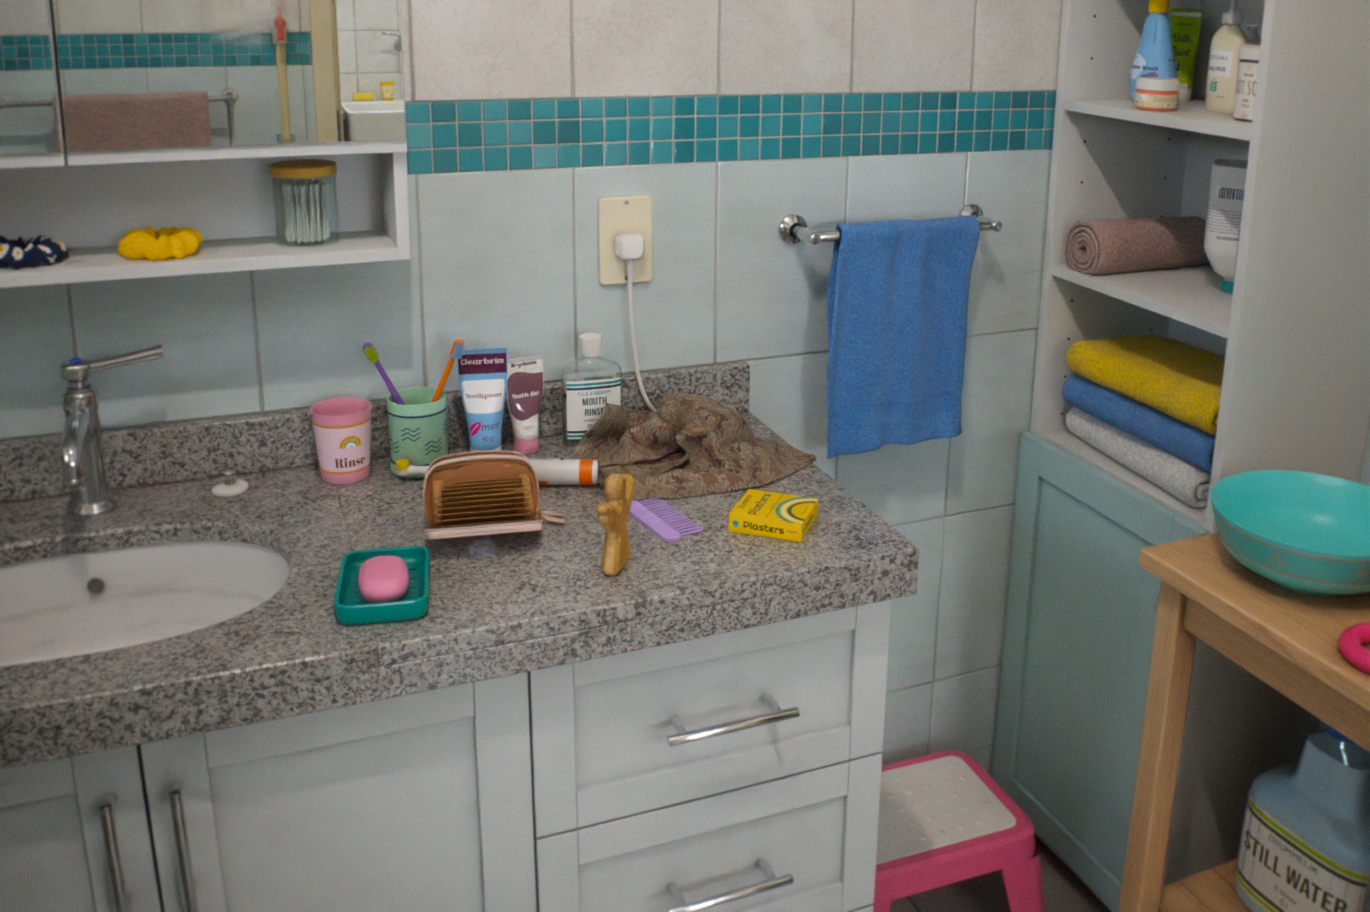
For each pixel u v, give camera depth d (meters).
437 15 1.500
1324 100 1.549
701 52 1.648
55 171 1.362
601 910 1.352
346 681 1.124
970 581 2.053
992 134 1.865
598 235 1.646
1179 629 1.529
